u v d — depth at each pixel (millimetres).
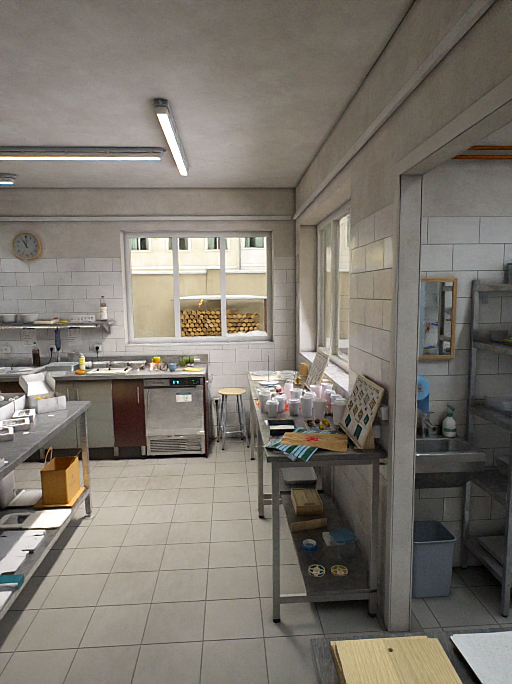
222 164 4158
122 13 1905
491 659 957
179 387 4647
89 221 5037
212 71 2413
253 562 2903
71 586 2688
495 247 2604
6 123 3102
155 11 1895
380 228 2310
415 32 1851
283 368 5362
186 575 2778
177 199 5066
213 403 5361
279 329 5304
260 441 3399
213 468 4471
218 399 5313
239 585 2677
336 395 3108
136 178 4619
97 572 2820
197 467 4502
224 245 5338
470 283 2620
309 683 2000
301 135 3417
